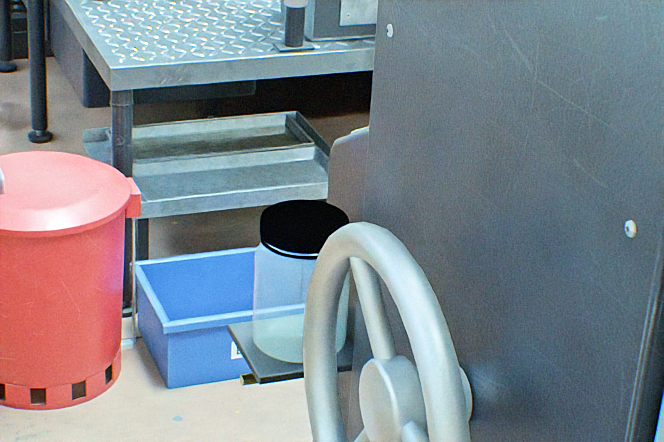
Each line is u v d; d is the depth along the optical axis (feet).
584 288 2.610
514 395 2.922
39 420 8.192
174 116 12.381
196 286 9.182
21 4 13.224
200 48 8.914
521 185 2.795
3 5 12.846
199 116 12.412
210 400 8.473
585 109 2.538
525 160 2.768
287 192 9.509
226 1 9.793
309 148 10.104
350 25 9.170
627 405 2.513
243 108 12.633
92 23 9.229
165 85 8.693
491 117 2.883
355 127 12.381
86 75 10.222
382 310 3.093
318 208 3.914
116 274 8.245
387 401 3.020
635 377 2.479
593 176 2.537
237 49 8.934
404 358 3.087
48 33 11.531
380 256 2.903
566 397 2.717
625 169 2.436
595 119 2.510
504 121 2.832
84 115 12.291
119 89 8.598
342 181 3.995
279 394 8.571
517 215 2.824
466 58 2.960
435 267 3.221
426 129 3.185
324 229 3.801
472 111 2.960
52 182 8.069
